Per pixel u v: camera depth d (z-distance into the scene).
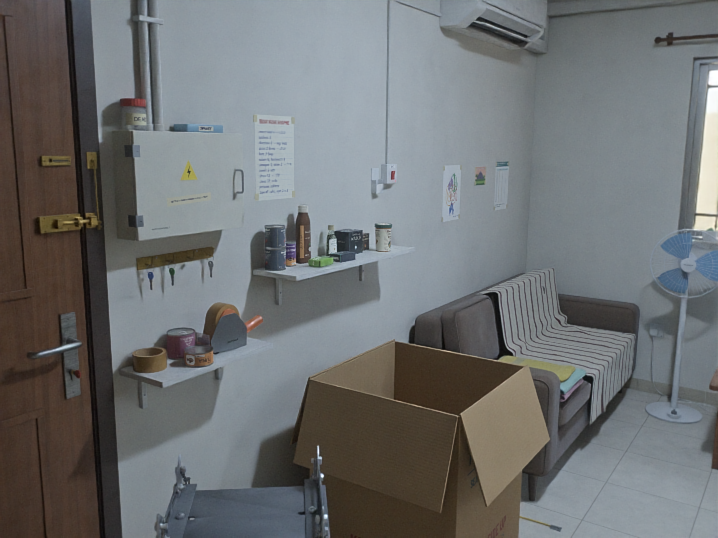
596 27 4.241
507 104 4.138
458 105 3.583
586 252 4.476
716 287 3.790
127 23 1.851
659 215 4.191
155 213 1.885
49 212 1.721
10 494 1.715
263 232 2.404
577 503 2.999
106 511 1.954
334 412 2.335
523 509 2.945
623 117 4.227
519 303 3.819
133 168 1.816
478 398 2.715
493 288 3.789
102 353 1.886
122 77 1.856
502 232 4.292
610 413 4.022
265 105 2.343
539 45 4.291
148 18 1.869
